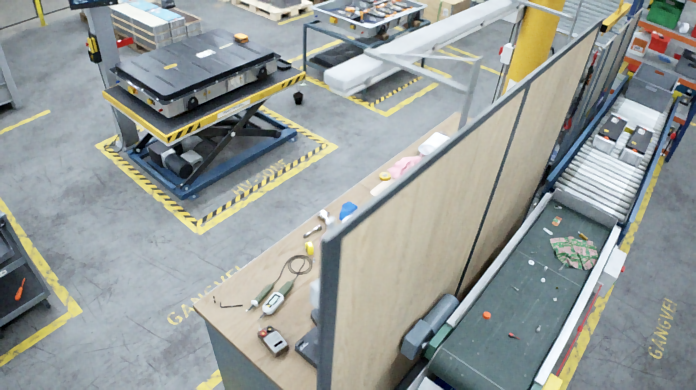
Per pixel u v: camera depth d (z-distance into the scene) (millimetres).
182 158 4047
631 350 2966
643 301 3297
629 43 4383
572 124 3623
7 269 2529
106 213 3681
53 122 4662
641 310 3231
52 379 2572
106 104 4977
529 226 2539
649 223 3987
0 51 4389
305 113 5020
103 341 2807
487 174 1891
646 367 2864
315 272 2222
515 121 1852
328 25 7060
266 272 2203
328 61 5518
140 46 6047
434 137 3171
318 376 1449
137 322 2937
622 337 3046
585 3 7107
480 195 1965
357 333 1522
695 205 4238
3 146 4301
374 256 1301
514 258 2416
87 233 3499
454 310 2218
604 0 6878
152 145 4144
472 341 2020
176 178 4052
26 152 4244
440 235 1753
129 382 2618
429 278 1943
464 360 1946
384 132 4825
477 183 1828
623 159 3236
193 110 3607
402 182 1204
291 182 4120
